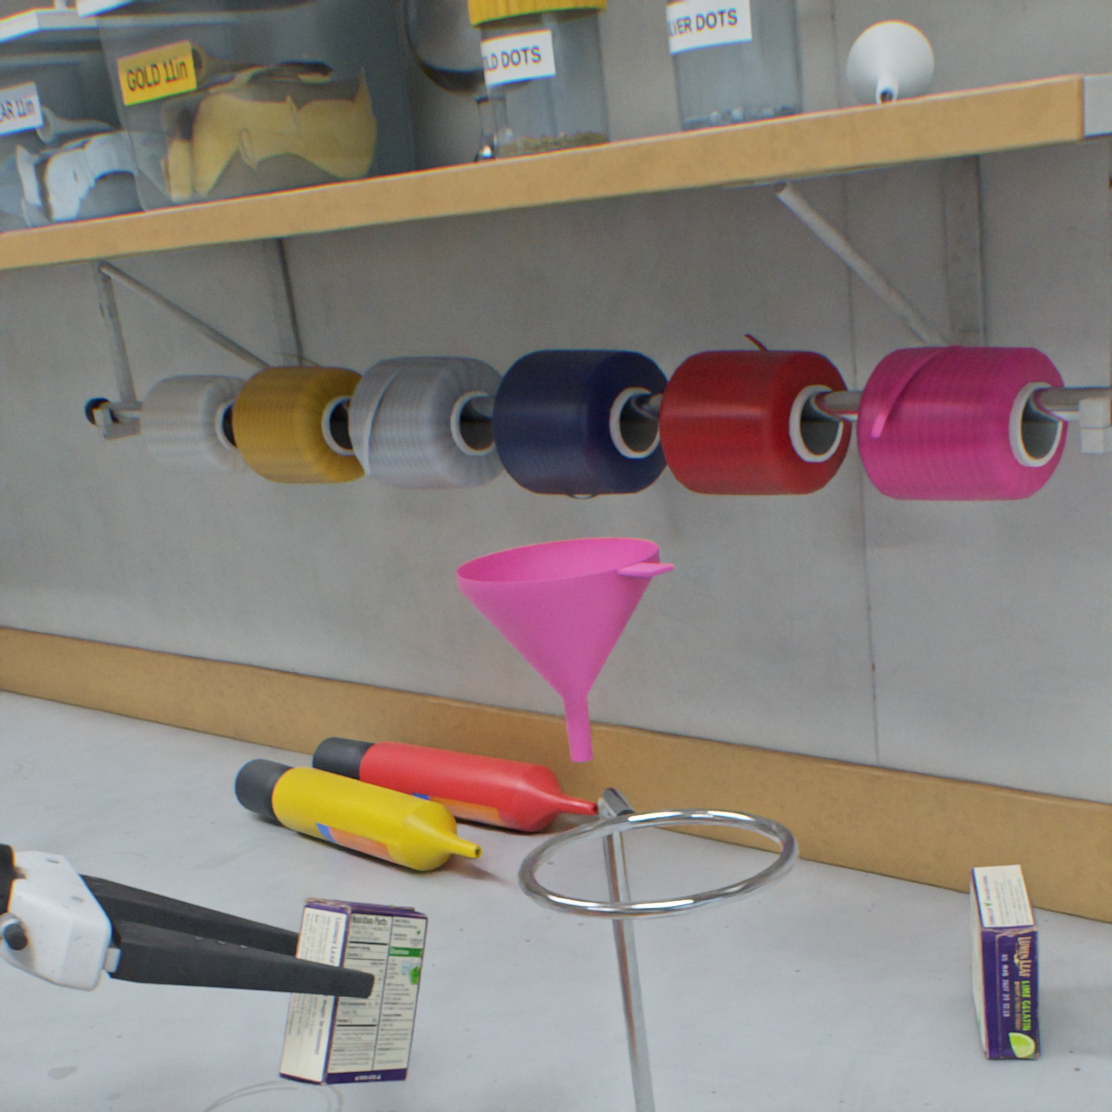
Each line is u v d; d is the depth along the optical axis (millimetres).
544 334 1201
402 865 1273
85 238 1159
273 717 1592
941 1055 917
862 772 1134
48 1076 1018
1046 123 680
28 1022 1094
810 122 751
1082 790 1033
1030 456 880
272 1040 1029
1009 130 691
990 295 960
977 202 942
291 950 880
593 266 1149
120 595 1718
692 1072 931
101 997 1117
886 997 988
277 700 1577
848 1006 983
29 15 1165
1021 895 910
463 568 992
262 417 1232
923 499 914
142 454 1601
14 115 1226
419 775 1350
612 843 684
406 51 1196
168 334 1506
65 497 1724
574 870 1230
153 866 1342
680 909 559
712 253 1079
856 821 1152
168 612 1668
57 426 1687
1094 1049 904
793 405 943
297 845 1348
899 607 1077
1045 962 1006
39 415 1703
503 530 1301
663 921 1126
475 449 1154
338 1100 949
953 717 1079
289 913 1216
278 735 1597
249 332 1427
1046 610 1006
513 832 1318
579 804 1270
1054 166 909
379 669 1469
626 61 1073
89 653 1786
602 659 986
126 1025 1073
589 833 634
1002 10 899
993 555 1018
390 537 1396
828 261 1024
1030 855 1066
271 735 1605
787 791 1186
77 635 1807
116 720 1771
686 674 1223
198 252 1436
